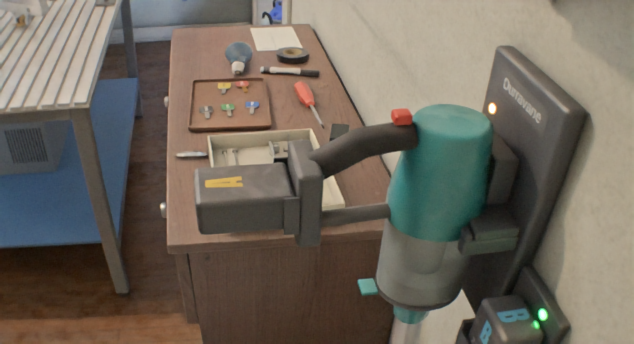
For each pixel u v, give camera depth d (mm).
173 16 3406
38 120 1360
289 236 904
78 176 1931
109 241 1635
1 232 1676
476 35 687
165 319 1722
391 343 772
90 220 1747
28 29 1728
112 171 1963
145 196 2216
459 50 739
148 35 3438
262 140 1098
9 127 1811
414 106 923
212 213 543
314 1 1612
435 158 546
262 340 1070
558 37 520
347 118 1208
